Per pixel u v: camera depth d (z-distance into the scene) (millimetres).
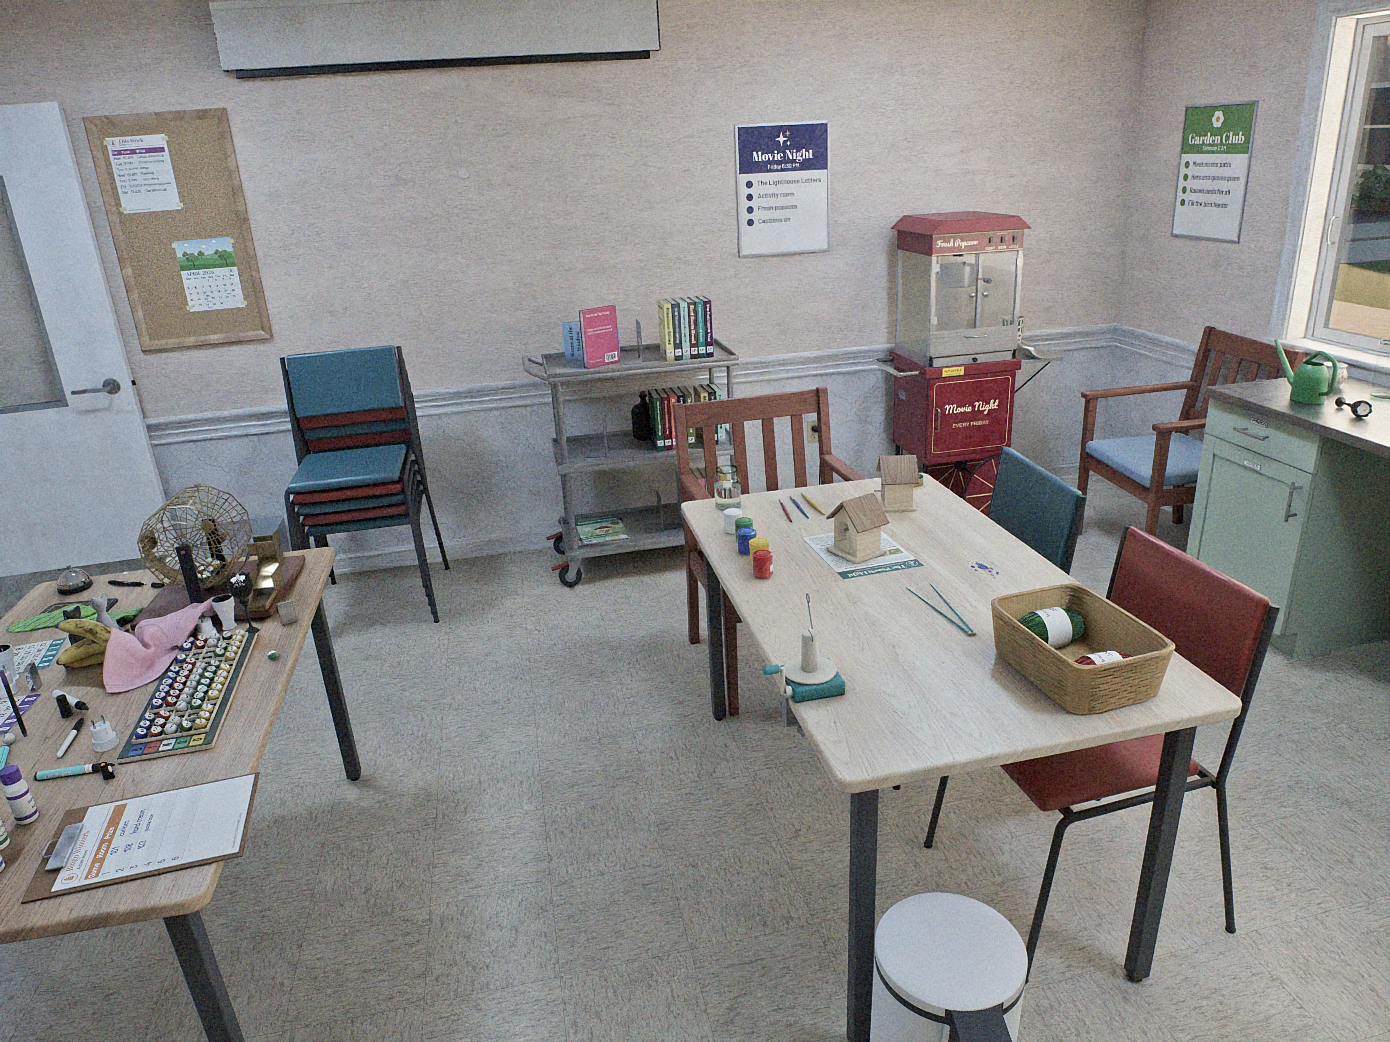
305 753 2966
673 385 4303
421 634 3686
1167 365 4346
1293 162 3495
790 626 2058
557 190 3904
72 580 2411
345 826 2625
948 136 4171
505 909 2304
